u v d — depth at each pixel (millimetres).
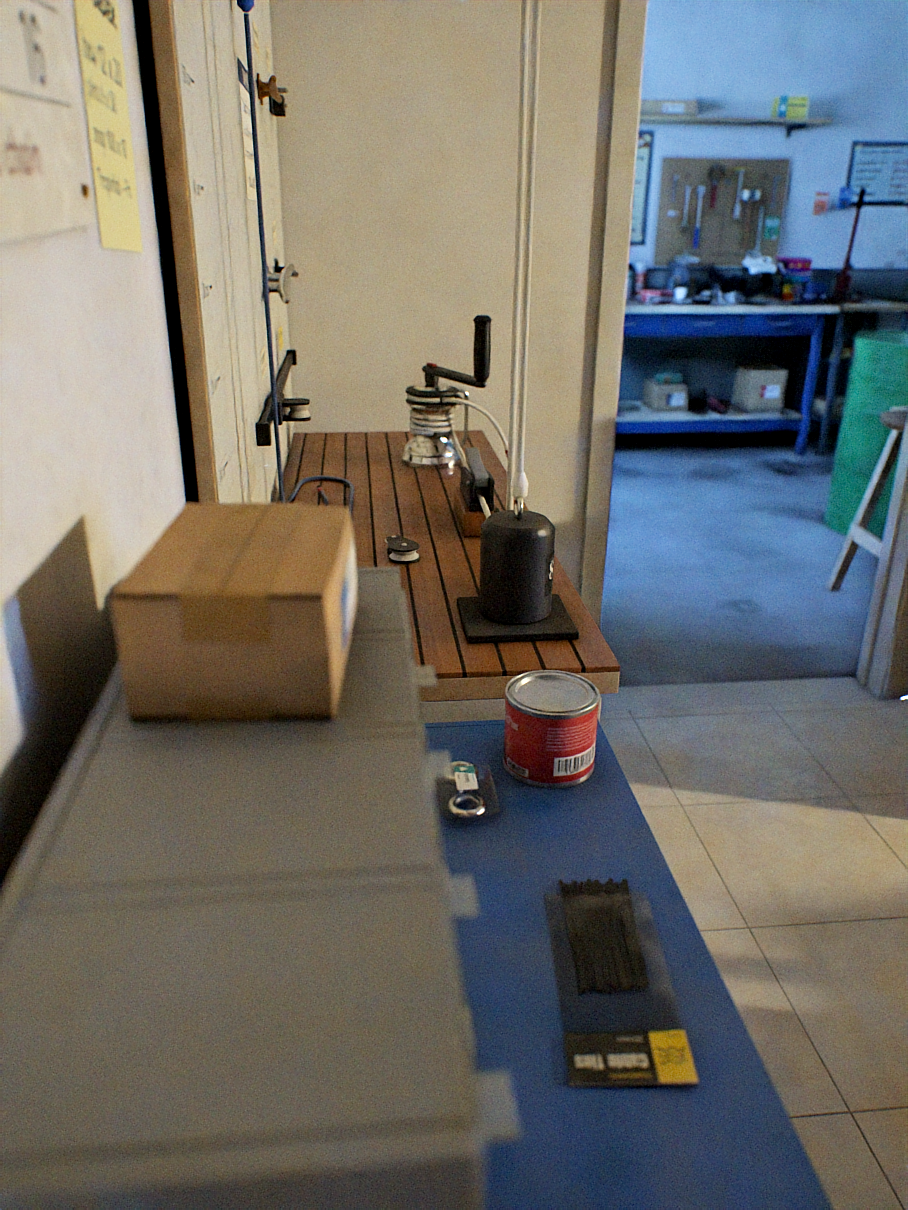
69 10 664
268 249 1790
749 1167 610
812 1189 596
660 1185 598
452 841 919
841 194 5814
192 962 367
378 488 1908
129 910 393
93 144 711
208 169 1053
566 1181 600
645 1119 641
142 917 390
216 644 516
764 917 2060
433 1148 295
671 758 2648
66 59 632
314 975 361
